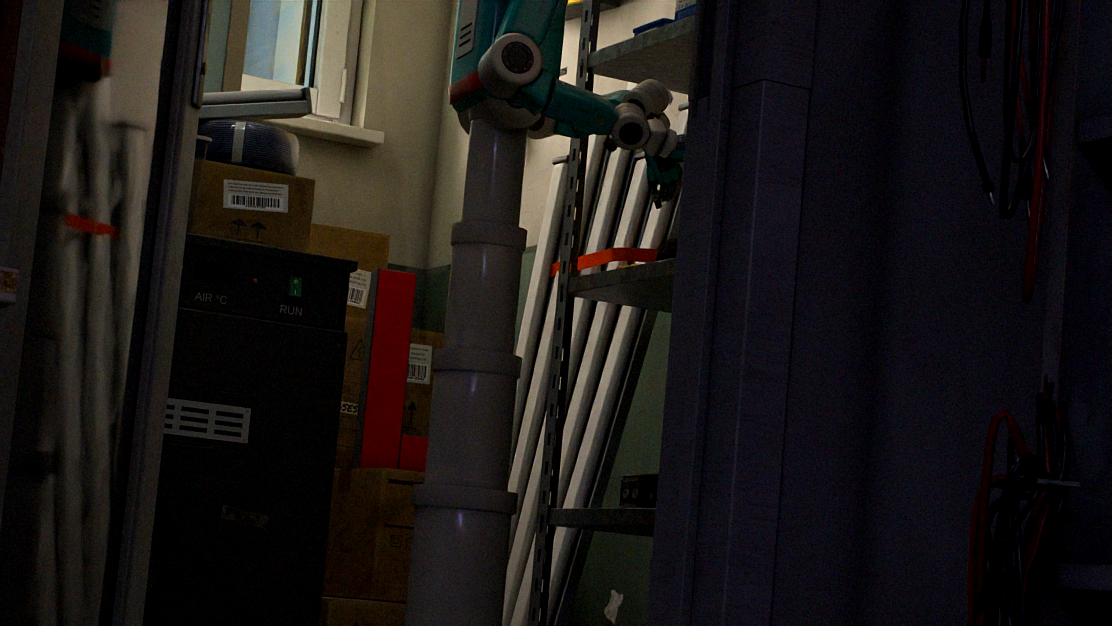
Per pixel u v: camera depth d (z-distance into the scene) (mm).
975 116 2342
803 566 2373
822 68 2437
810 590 2375
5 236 2119
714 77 2454
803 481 2382
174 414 3848
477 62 3498
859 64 2460
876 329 2441
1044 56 1583
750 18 2433
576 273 3992
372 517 4472
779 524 2363
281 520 3926
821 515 2389
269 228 4171
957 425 2295
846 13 2458
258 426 3920
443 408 3459
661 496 2454
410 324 4732
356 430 4740
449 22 5536
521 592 4121
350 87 5479
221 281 3915
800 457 2383
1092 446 1636
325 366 3988
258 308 3944
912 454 2354
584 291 3905
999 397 2244
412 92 5474
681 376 2453
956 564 2265
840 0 2455
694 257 2465
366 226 5388
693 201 2484
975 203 2321
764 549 2345
